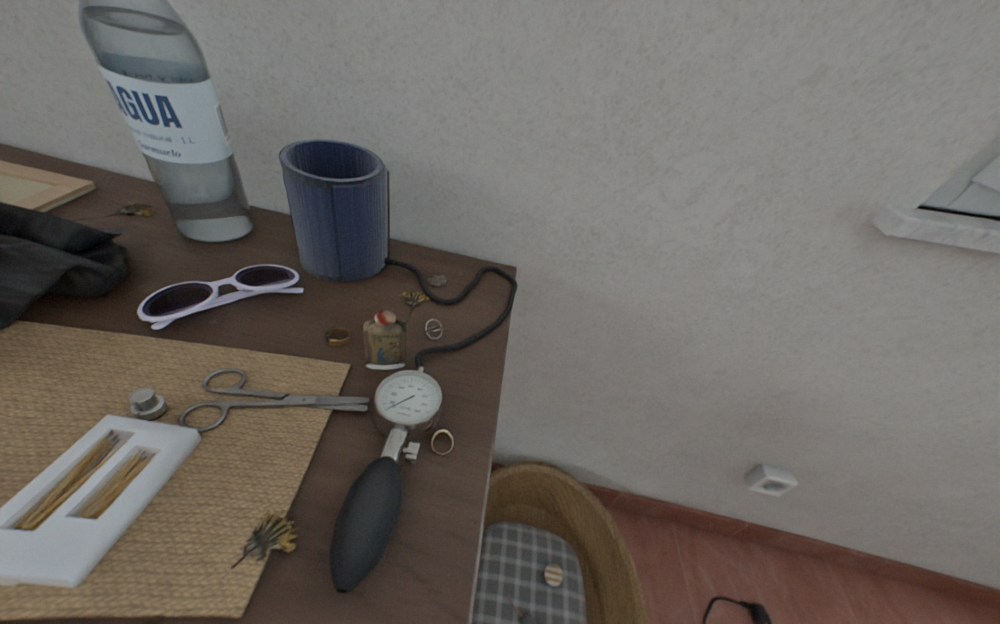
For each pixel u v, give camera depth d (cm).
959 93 45.3
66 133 59.8
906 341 66.0
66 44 52.3
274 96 52.4
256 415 36.6
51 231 41.8
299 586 28.8
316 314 47.0
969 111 46.2
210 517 30.6
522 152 52.8
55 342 38.7
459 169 55.3
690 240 58.3
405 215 61.0
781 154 49.9
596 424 90.7
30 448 32.3
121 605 26.8
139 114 42.3
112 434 32.8
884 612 109.0
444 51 46.7
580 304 68.4
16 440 32.6
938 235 51.2
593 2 42.6
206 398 37.0
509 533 97.3
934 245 55.7
